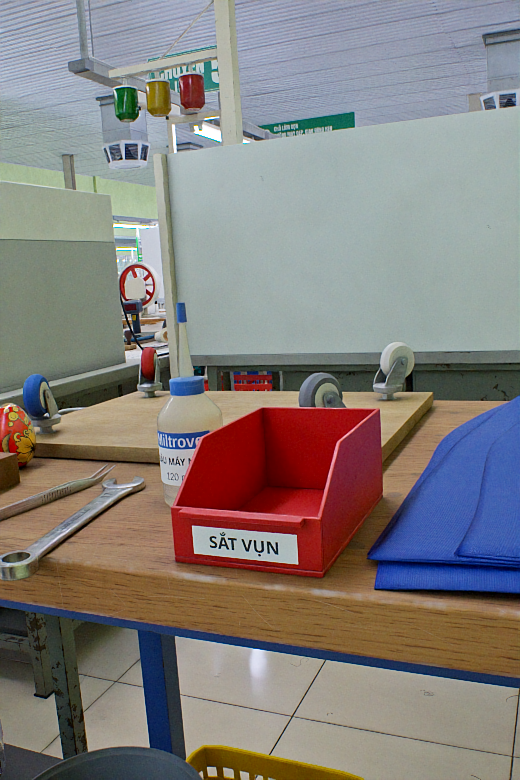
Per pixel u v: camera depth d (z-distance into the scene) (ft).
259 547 1.487
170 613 1.537
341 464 1.559
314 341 6.840
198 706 5.720
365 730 5.287
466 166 6.036
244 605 1.460
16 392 5.523
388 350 3.002
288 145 6.602
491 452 2.170
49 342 6.038
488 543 1.451
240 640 1.665
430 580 1.372
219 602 1.482
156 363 3.499
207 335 7.272
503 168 5.925
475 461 2.112
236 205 6.905
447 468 2.071
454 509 1.707
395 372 2.999
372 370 6.847
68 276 6.266
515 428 2.448
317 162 6.526
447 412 2.976
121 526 1.831
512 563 1.365
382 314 6.540
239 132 8.794
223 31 8.558
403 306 6.453
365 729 5.296
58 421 2.777
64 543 1.733
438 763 4.863
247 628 1.467
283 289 6.869
